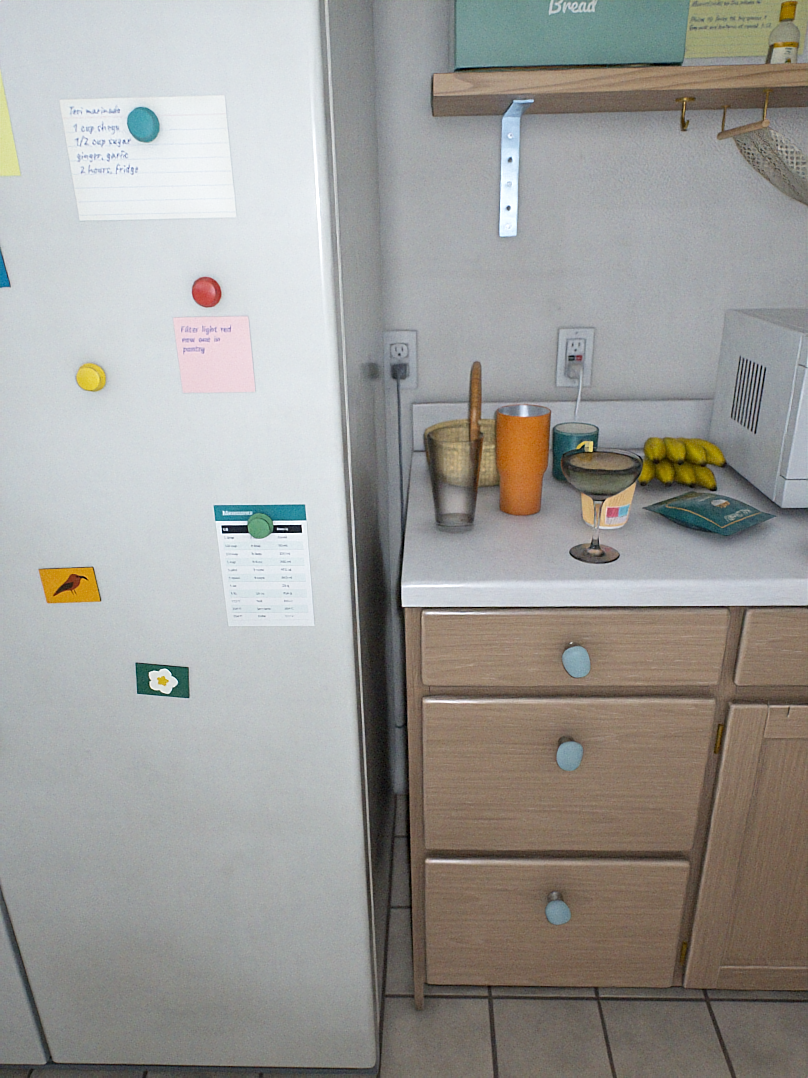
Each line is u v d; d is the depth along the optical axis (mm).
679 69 1117
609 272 1473
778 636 1064
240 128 705
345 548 870
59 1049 1213
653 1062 1338
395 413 1592
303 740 969
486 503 1303
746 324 1343
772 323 1248
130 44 682
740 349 1370
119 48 684
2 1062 1229
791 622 1055
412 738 1173
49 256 754
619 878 1243
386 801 1508
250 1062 1211
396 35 1334
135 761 989
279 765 985
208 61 686
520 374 1553
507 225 1440
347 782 992
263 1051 1200
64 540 871
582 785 1173
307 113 699
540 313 1506
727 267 1464
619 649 1080
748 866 1236
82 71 692
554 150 1396
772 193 1412
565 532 1178
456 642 1083
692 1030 1389
